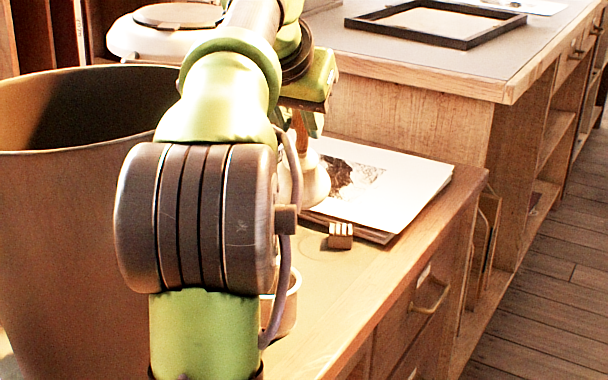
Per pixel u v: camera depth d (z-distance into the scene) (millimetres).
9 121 669
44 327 603
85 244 565
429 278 1191
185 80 417
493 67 1331
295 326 821
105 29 1377
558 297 2240
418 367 1283
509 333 2058
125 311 616
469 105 1310
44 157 516
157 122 742
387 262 961
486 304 1978
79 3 1082
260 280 319
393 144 1419
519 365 1930
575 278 2349
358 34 1528
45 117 699
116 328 620
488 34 1513
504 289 2059
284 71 643
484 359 1947
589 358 1970
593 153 3377
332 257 965
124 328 624
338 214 1034
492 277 2108
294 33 633
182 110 354
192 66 412
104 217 561
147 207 309
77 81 708
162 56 826
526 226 2413
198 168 316
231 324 329
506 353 1975
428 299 1222
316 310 852
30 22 1083
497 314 2142
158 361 336
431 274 1195
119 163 548
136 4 1315
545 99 1894
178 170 316
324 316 843
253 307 340
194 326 324
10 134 673
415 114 1371
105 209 559
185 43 830
